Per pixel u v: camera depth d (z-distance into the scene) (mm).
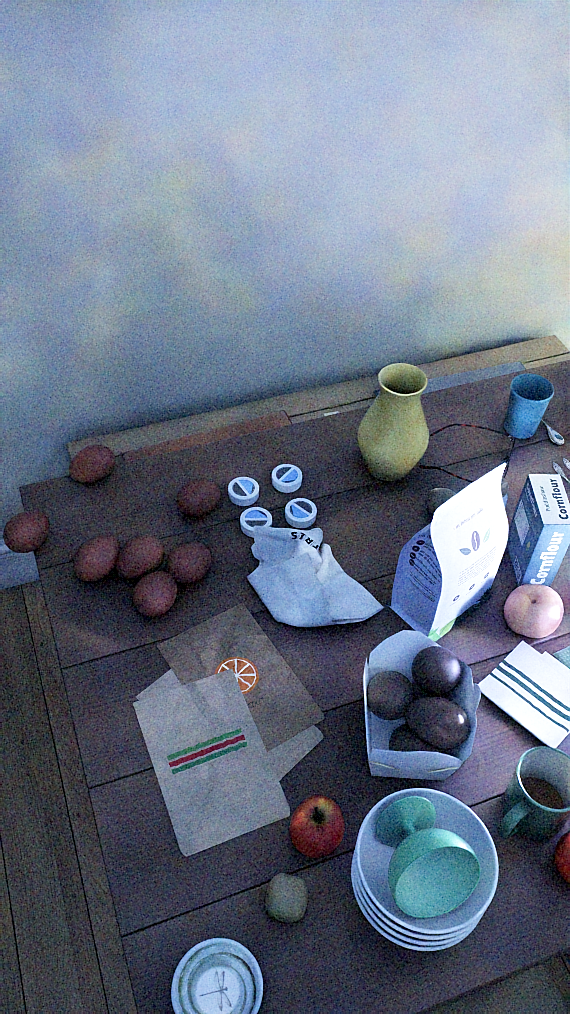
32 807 1836
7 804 1839
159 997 943
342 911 1006
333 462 1481
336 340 2015
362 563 1340
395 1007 945
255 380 2015
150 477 1444
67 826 1812
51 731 1951
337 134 1643
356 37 1524
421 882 935
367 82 1590
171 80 1465
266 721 1156
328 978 960
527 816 1029
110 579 1304
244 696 1179
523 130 1784
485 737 1155
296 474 1435
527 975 1245
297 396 2042
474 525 1152
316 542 1271
